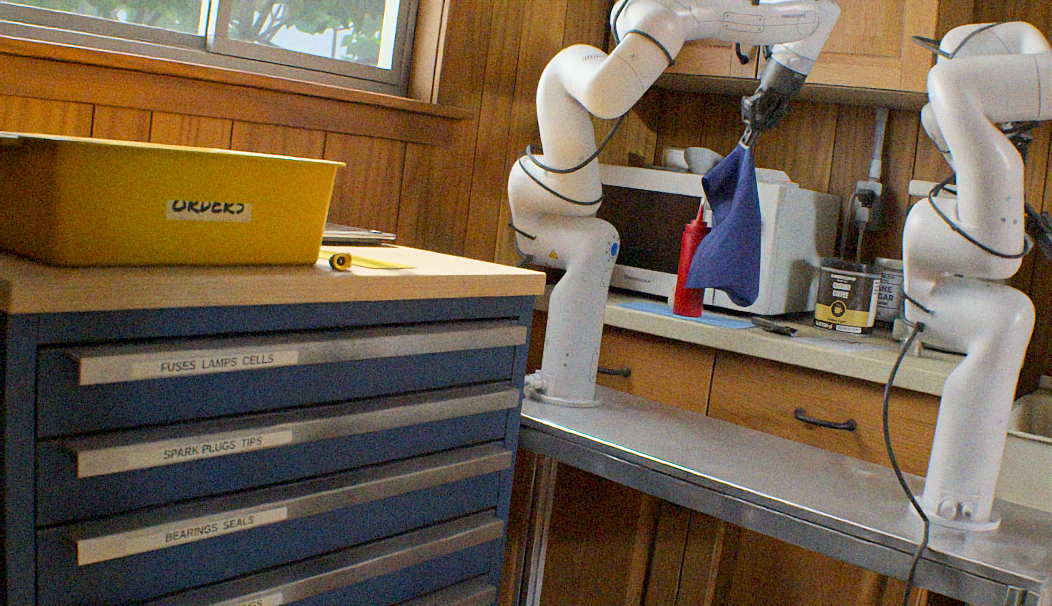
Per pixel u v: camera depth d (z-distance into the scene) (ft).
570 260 5.598
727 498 4.458
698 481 4.558
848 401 5.588
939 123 3.877
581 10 7.379
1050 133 6.647
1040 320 6.733
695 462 4.738
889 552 3.918
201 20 5.235
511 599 7.076
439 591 4.460
